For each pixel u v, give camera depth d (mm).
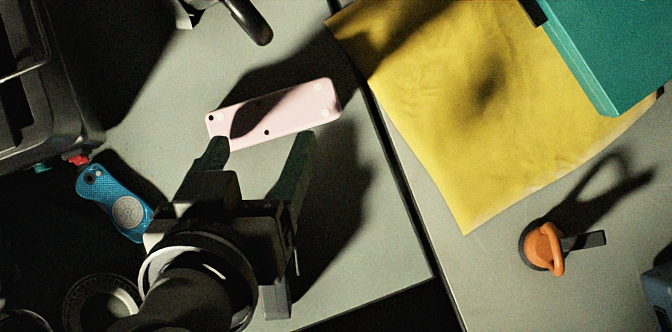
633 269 770
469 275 753
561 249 712
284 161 746
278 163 746
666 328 726
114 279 702
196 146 739
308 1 765
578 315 759
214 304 506
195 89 745
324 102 727
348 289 740
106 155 729
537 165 769
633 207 776
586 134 776
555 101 774
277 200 588
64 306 694
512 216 763
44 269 710
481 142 766
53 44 649
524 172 767
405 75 765
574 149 774
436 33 773
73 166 724
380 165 755
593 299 762
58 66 642
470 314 749
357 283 741
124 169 729
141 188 729
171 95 742
